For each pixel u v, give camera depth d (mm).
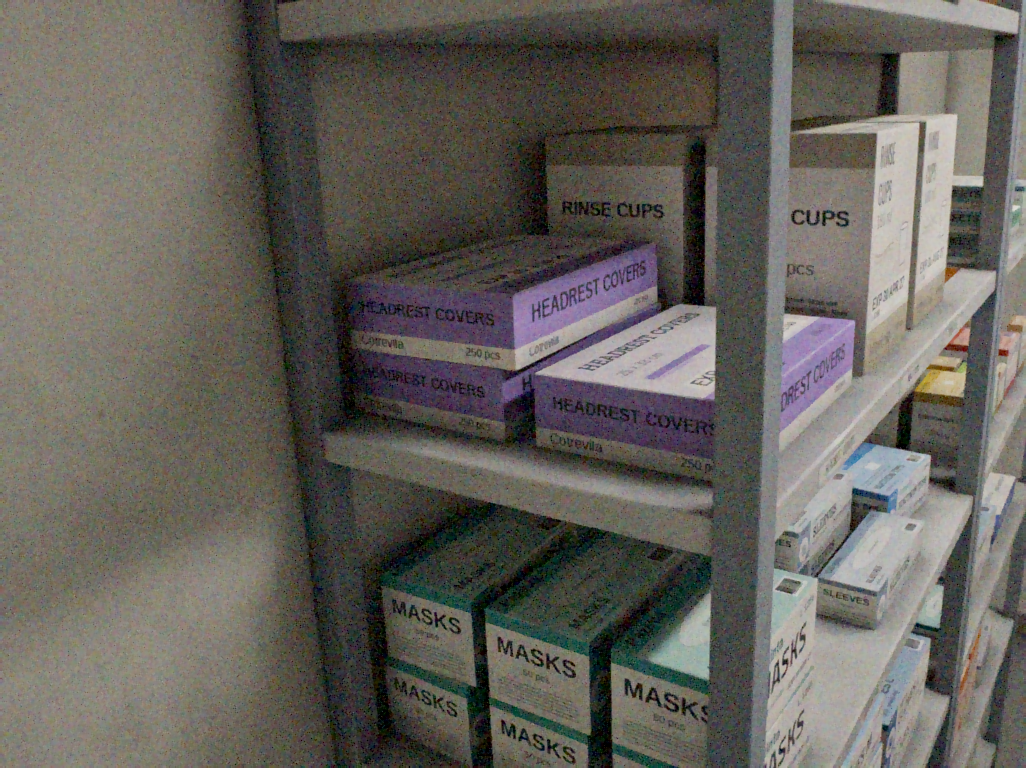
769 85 511
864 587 1074
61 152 619
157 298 695
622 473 687
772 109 515
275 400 803
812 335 794
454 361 766
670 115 1334
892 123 940
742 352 562
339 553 842
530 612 814
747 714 630
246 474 787
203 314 730
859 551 1156
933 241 1059
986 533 1819
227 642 793
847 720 930
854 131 834
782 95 524
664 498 643
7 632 631
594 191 988
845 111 2003
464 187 975
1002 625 2338
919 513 1358
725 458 588
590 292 821
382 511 936
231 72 721
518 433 770
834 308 875
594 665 779
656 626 783
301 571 854
